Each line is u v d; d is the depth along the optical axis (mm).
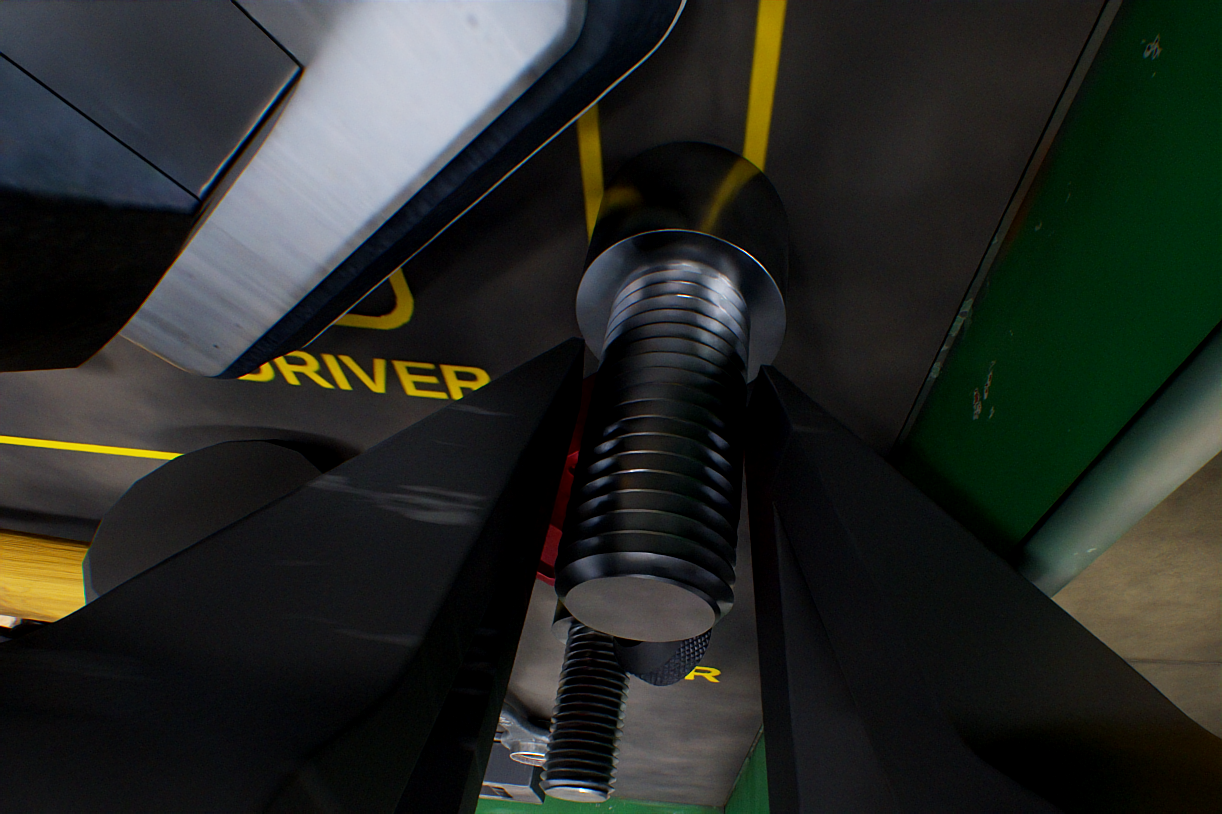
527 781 380
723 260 86
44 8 53
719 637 245
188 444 171
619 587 68
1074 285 82
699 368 80
